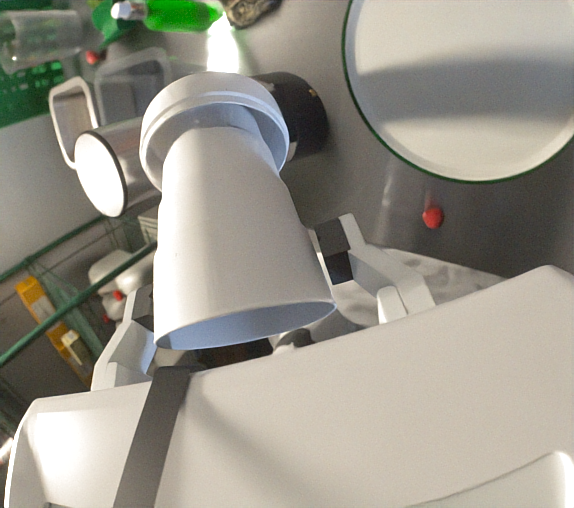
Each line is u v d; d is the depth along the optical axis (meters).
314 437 0.053
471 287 0.461
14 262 0.893
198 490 0.053
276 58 0.303
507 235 0.284
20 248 0.906
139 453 0.057
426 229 0.335
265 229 0.085
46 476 0.065
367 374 0.056
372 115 0.284
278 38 0.287
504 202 0.268
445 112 0.247
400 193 0.328
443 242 0.332
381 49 0.241
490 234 0.295
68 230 1.091
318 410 0.056
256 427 0.058
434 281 0.494
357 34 0.242
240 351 1.955
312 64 0.289
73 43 0.424
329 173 0.359
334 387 0.057
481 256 0.314
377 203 0.350
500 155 0.240
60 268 1.095
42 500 0.061
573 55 0.147
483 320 0.053
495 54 0.191
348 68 0.262
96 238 1.236
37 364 1.050
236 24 0.289
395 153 0.288
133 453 0.058
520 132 0.217
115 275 0.814
